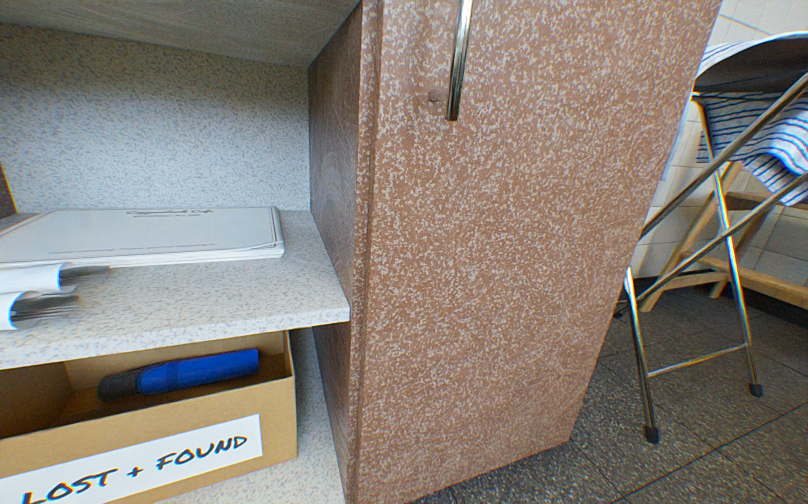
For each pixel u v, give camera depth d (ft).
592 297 1.514
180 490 1.429
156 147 1.884
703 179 2.039
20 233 1.415
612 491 1.977
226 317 1.031
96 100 1.720
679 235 4.431
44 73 1.615
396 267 1.054
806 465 2.268
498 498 1.881
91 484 1.257
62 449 1.171
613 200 1.333
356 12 0.880
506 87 0.977
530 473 2.039
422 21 0.825
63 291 1.074
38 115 1.659
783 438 2.473
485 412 1.516
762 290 4.298
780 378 3.161
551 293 1.393
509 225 1.171
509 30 0.919
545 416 1.731
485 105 0.972
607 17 1.022
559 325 1.494
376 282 1.045
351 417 1.299
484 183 1.068
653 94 1.210
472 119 0.972
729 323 4.127
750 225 4.295
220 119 1.952
